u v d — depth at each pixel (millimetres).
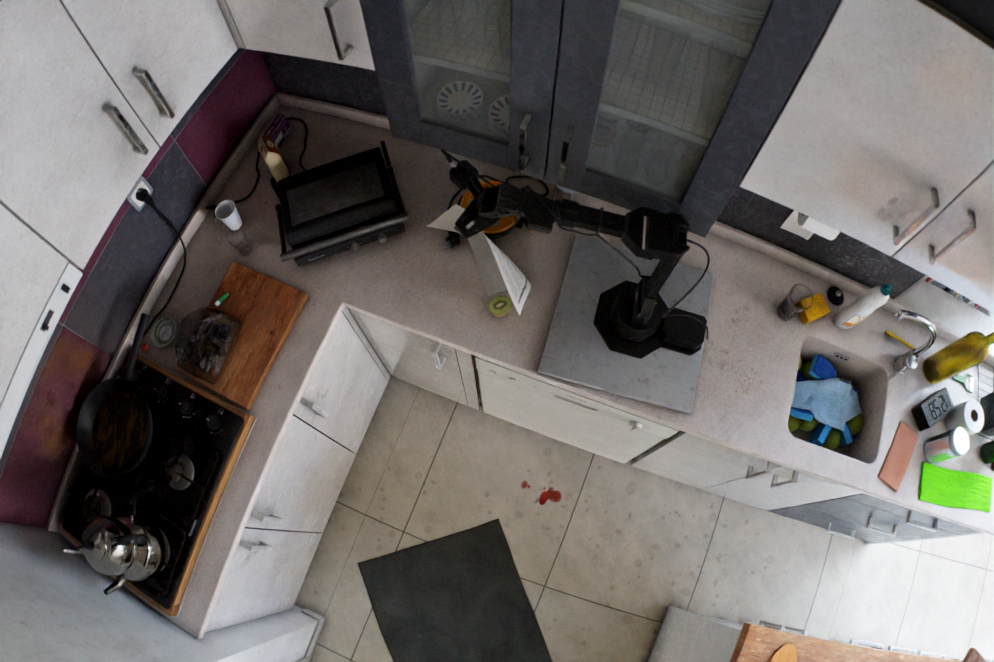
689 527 2131
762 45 656
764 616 1976
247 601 1487
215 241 1587
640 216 1067
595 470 2225
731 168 911
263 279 1513
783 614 1973
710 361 1447
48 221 750
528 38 826
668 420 1391
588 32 770
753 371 1435
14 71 558
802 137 770
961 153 613
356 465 2232
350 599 2033
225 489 1320
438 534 2135
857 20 539
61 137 712
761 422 1384
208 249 1577
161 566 1150
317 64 1549
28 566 927
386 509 2169
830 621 1942
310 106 1741
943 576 1961
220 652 1177
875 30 536
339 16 905
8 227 662
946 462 1317
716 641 1441
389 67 1004
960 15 452
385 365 2133
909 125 633
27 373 789
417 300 1511
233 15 970
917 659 1151
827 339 1466
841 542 2072
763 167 872
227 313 1476
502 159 1161
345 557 2095
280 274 1542
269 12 939
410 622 2000
